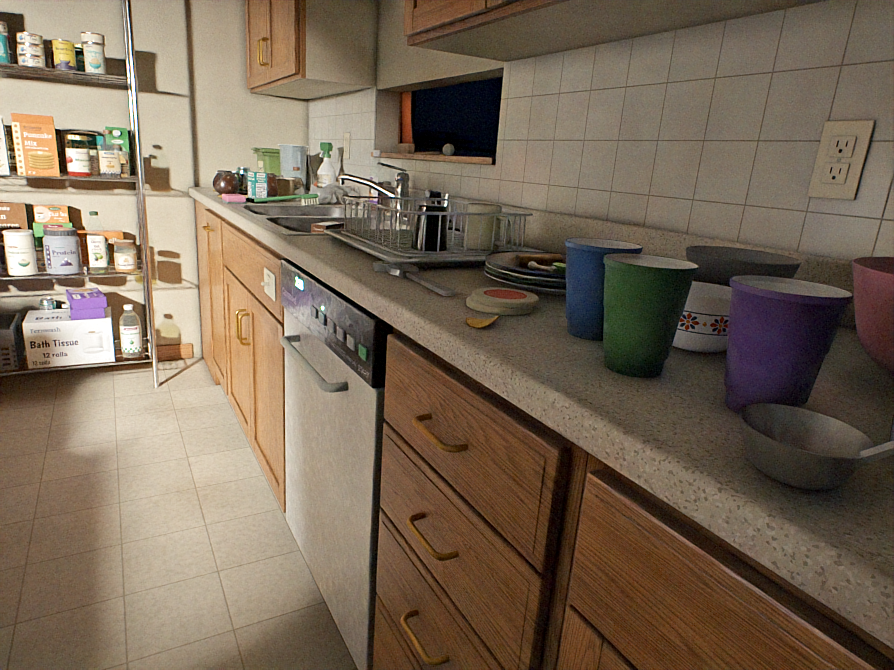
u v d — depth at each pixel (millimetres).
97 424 2396
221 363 2561
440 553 775
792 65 944
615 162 1286
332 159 2873
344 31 2257
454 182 1886
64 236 2492
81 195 2769
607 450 502
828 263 908
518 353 674
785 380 505
